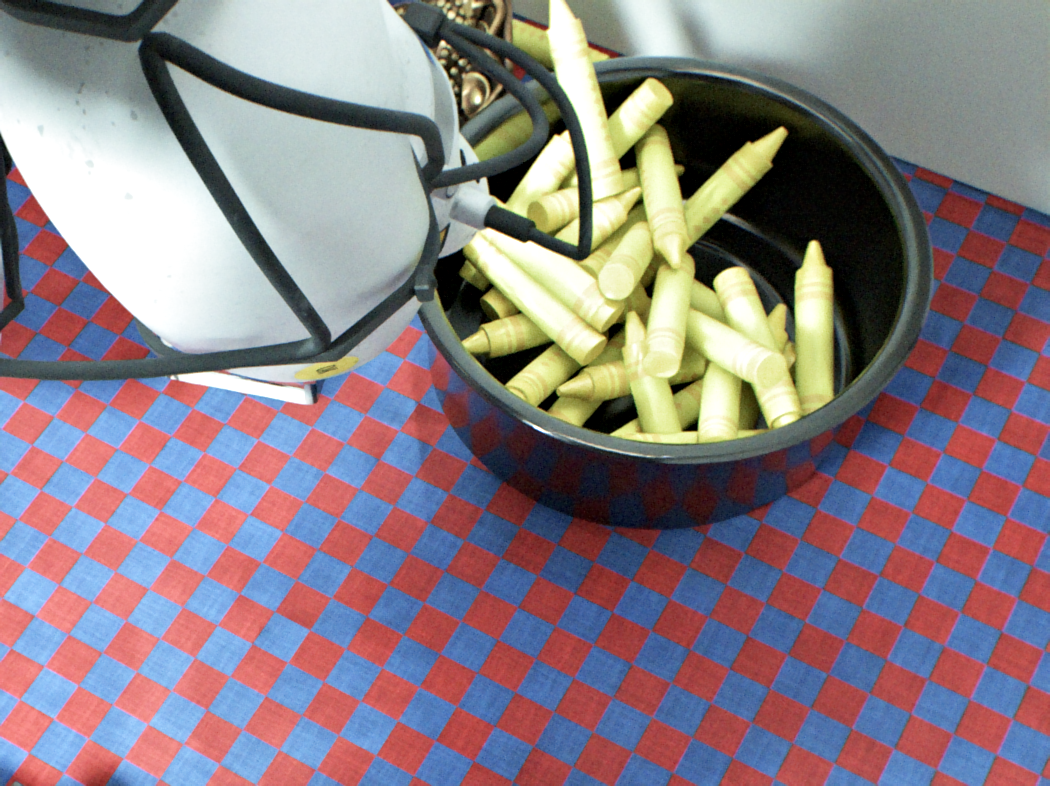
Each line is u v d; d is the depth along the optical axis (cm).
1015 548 66.4
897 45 70.9
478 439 67.6
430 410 71.2
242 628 66.7
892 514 67.5
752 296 67.2
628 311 69.2
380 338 39.5
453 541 68.1
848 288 71.1
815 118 67.6
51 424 72.0
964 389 70.1
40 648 66.9
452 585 67.1
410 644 66.0
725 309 67.7
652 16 77.1
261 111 28.0
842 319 71.8
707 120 71.0
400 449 70.3
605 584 66.7
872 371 61.4
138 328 37.5
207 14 27.2
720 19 75.0
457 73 72.4
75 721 65.2
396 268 35.3
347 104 28.4
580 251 46.0
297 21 27.9
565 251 46.1
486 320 72.9
